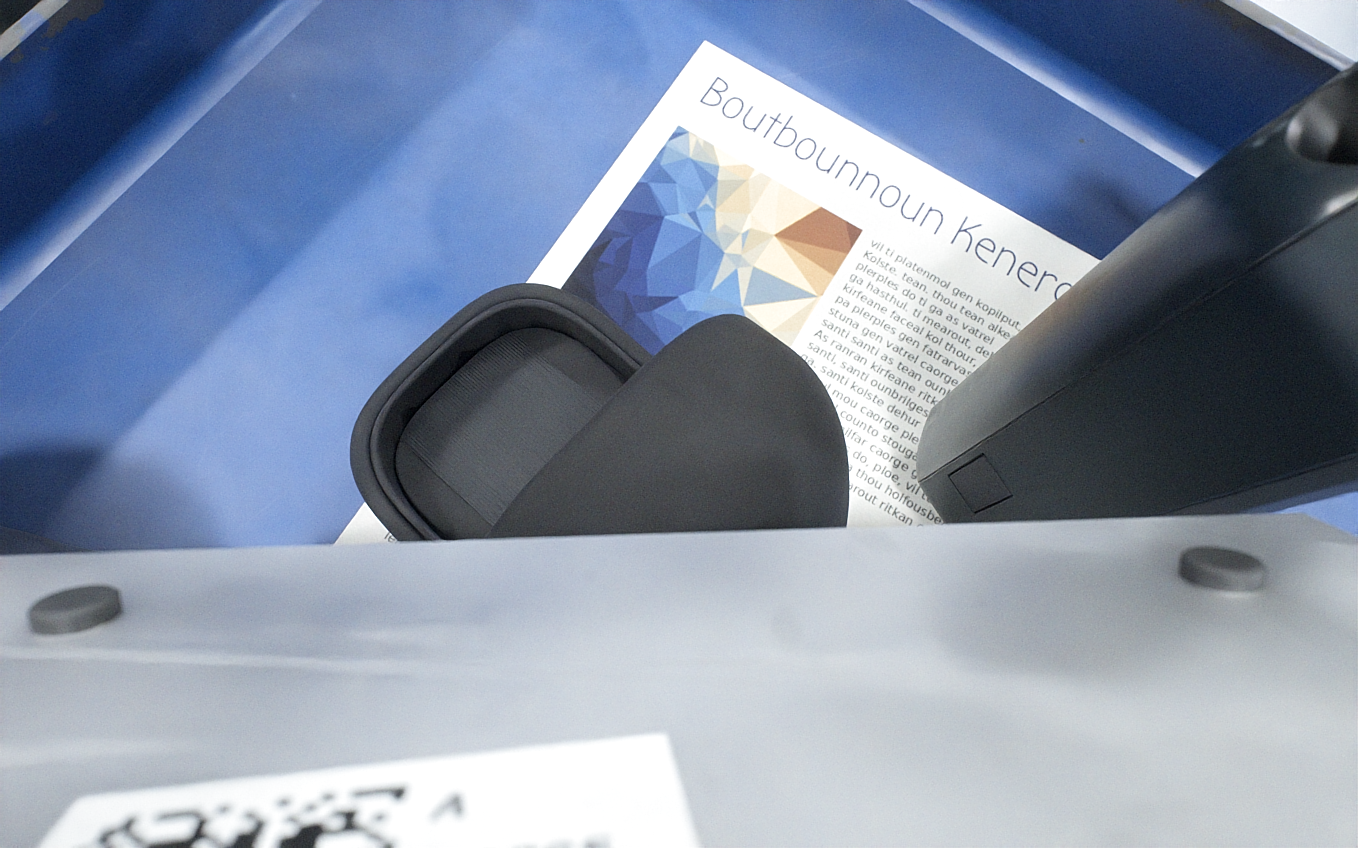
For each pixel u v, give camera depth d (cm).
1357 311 7.9
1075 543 8.0
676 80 22.4
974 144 22.4
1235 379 9.4
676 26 22.8
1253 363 9.1
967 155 22.3
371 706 5.6
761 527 11.0
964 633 6.4
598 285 20.7
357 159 21.3
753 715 5.4
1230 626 6.4
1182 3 19.7
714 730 5.2
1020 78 23.0
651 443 10.9
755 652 6.1
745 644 6.3
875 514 19.7
